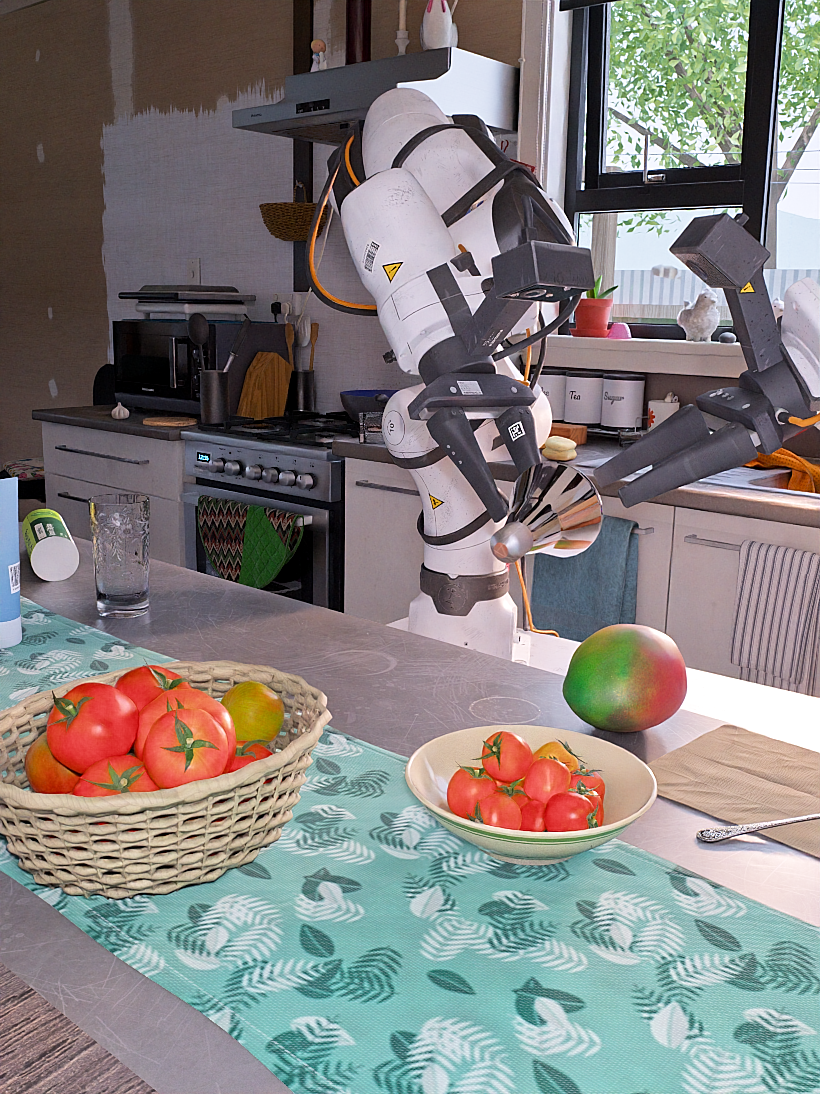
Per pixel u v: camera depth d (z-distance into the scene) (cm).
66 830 57.7
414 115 112.8
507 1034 50.2
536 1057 48.7
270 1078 47.1
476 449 82.6
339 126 276.3
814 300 71.3
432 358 86.2
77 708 62.5
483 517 134.3
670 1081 47.3
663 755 82.6
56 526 135.6
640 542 206.0
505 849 62.6
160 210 385.8
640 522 205.3
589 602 209.9
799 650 182.2
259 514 272.5
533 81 272.8
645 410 266.9
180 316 387.4
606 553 205.5
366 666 102.2
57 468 346.8
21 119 438.3
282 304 342.4
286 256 345.8
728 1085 47.1
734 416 76.2
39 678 96.6
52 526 135.1
